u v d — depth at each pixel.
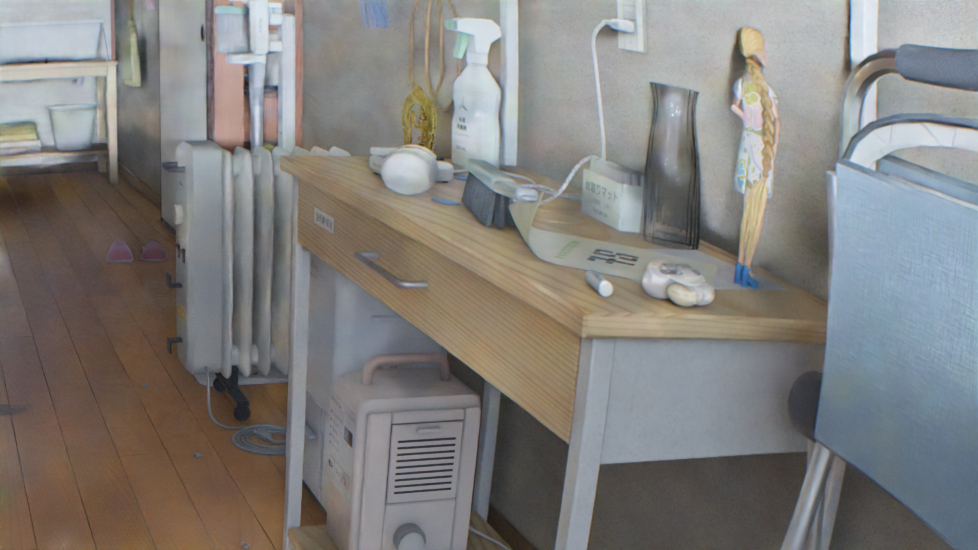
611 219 1.299
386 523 1.809
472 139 1.663
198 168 2.384
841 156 0.740
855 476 1.065
